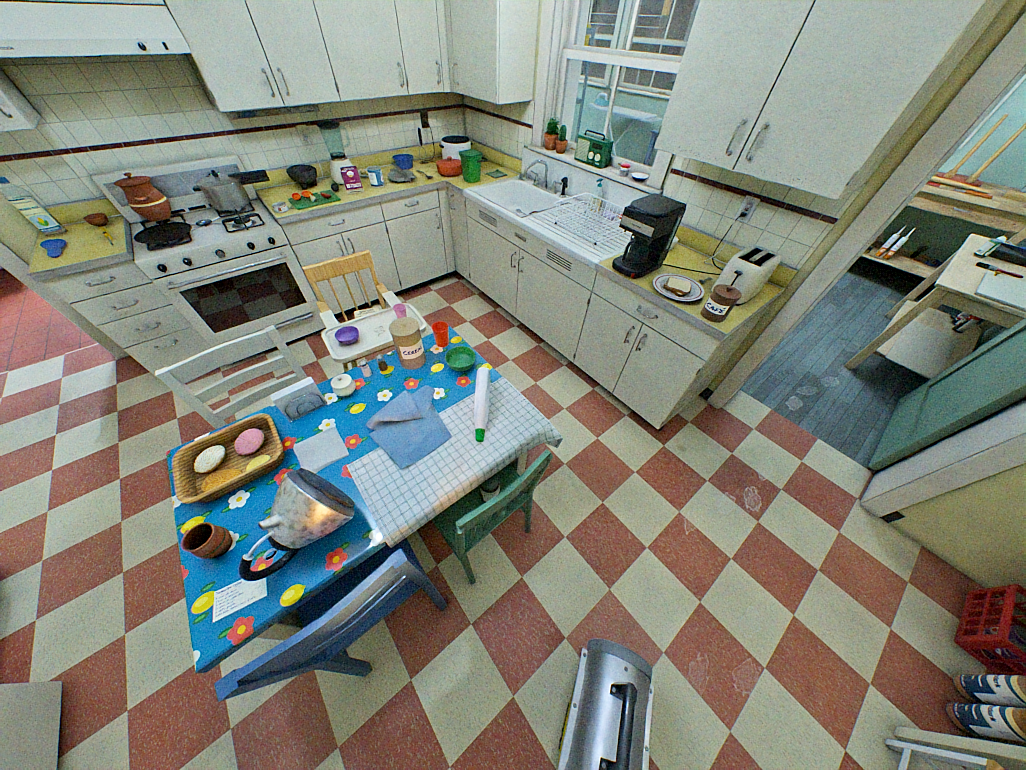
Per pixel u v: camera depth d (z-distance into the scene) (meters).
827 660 1.426
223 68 1.780
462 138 2.854
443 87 2.475
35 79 1.639
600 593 1.568
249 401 1.434
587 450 2.076
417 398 1.323
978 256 2.292
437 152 3.017
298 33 1.869
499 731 1.262
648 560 1.668
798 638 1.473
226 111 1.880
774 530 1.780
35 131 1.723
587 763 0.992
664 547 1.710
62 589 1.528
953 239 3.268
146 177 1.923
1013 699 1.226
